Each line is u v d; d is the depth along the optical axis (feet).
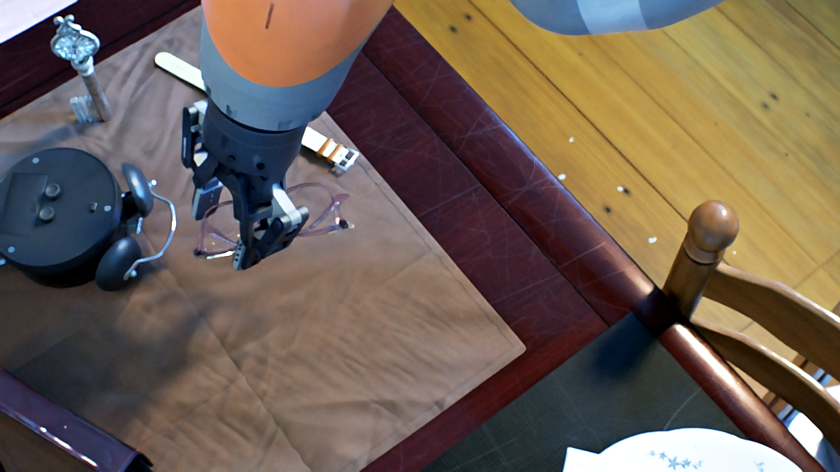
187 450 2.782
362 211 3.127
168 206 3.139
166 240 3.083
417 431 2.810
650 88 6.385
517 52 6.517
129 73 3.375
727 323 5.646
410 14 6.664
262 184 2.611
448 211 3.128
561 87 6.390
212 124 2.506
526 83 6.404
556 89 6.383
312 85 2.298
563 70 6.450
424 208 3.134
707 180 6.074
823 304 5.694
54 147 3.242
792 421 4.872
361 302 2.987
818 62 6.483
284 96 2.305
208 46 2.295
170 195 3.157
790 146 6.184
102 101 3.195
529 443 2.783
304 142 3.212
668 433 2.712
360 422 2.819
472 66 6.467
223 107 2.382
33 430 2.475
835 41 6.563
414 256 3.055
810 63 6.478
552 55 6.505
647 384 2.859
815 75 6.434
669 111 6.304
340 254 3.060
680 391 2.848
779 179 6.076
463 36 6.578
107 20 3.486
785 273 5.786
